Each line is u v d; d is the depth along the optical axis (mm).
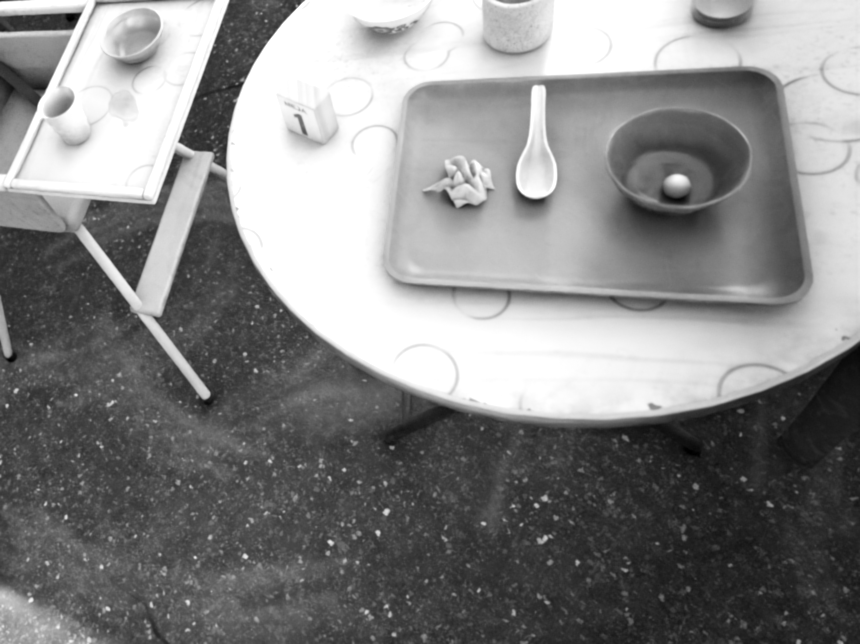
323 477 1586
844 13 922
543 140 952
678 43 980
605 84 969
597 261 873
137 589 1605
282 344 1770
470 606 1380
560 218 914
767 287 795
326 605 1463
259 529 1578
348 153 1076
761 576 1257
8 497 1821
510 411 829
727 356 782
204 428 1733
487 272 913
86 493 1755
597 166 931
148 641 1545
